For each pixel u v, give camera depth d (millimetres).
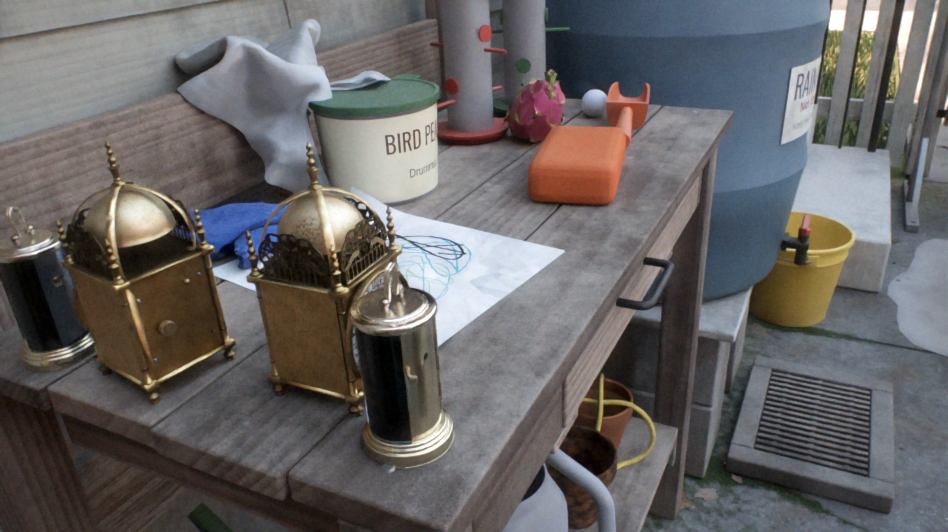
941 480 1563
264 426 493
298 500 456
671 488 1464
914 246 2589
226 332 559
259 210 764
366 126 800
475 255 719
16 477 664
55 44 744
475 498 434
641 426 1400
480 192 880
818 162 2898
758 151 1330
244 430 490
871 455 1578
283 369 511
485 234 764
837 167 2835
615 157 829
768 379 1846
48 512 700
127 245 489
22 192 663
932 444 1666
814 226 2228
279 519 593
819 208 2477
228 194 891
